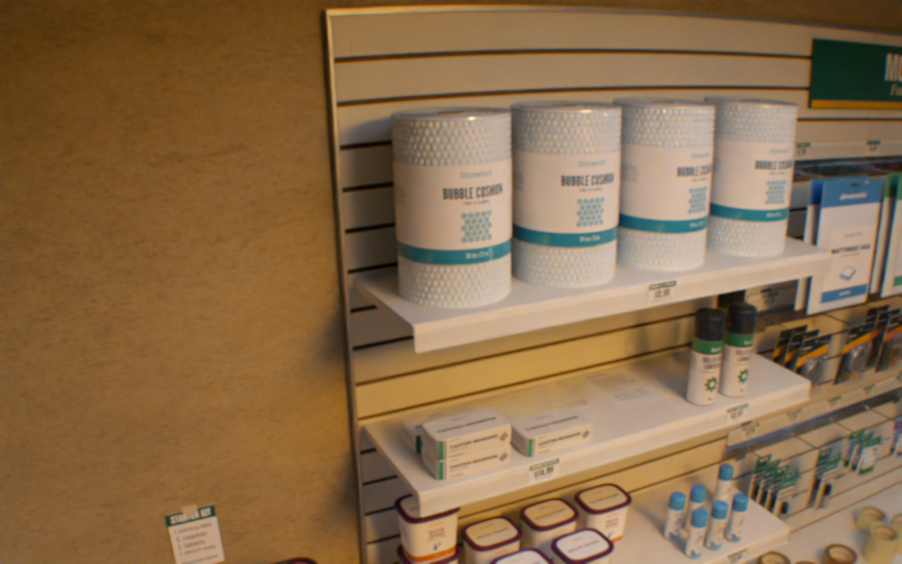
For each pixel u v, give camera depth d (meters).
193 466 1.500
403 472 1.409
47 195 1.213
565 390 1.677
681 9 1.511
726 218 1.486
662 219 1.378
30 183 1.194
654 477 1.977
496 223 1.239
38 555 1.444
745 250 1.493
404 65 1.334
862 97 1.760
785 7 1.607
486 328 1.266
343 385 1.556
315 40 1.279
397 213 1.281
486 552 1.635
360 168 1.379
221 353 1.435
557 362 1.711
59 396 1.347
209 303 1.390
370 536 1.700
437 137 1.166
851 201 1.640
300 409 1.540
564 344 1.699
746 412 1.595
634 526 1.849
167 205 1.296
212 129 1.275
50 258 1.253
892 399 2.295
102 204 1.253
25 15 1.091
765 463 2.029
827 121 1.762
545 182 1.283
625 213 1.417
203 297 1.382
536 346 1.689
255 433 1.523
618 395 1.642
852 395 2.199
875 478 2.461
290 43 1.266
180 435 1.465
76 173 1.218
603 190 1.286
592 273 1.343
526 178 1.306
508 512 1.826
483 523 1.707
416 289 1.295
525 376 1.692
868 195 1.655
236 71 1.252
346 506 1.669
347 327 1.487
